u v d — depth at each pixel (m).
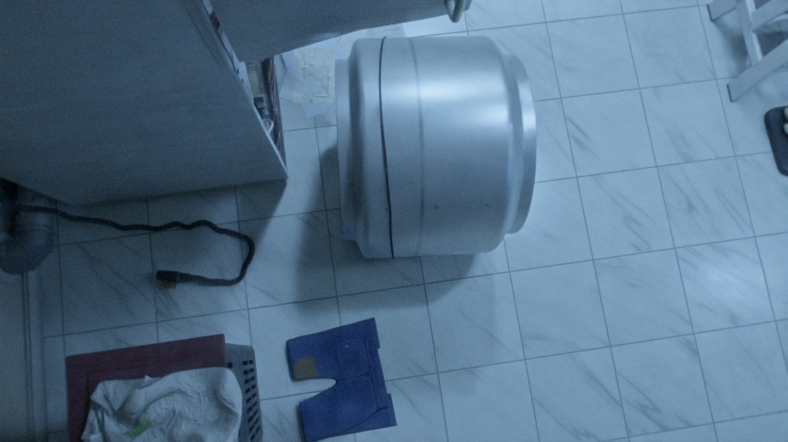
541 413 1.996
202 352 1.362
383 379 1.983
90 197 1.936
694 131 2.196
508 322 2.042
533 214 2.111
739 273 2.114
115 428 1.297
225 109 1.370
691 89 2.224
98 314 1.977
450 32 2.213
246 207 2.063
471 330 2.031
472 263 2.070
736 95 2.186
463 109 1.477
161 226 2.019
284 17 0.972
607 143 2.171
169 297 1.998
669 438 2.004
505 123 1.480
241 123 1.473
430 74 1.505
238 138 1.579
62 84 1.133
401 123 1.462
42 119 1.273
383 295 2.036
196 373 1.337
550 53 2.219
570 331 2.048
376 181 1.477
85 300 1.982
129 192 1.945
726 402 2.034
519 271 2.074
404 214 1.530
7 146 1.395
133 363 1.350
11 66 1.039
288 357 1.985
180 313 1.991
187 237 2.035
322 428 1.933
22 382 1.824
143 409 1.297
